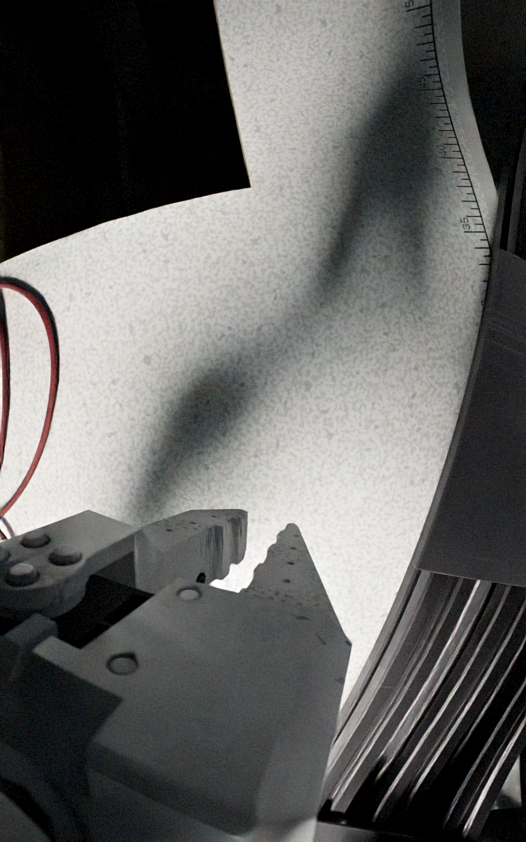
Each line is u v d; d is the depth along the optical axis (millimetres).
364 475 206
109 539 73
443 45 171
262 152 185
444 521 170
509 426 164
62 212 752
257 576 85
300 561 96
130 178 619
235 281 195
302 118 181
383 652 205
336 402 201
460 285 191
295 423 203
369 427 202
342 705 226
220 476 208
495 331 158
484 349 160
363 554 211
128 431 206
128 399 204
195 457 207
